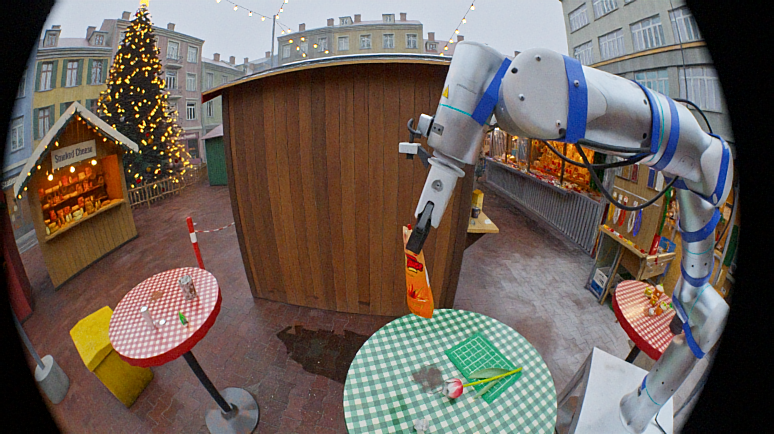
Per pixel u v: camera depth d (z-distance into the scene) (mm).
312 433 1083
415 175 1755
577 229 3322
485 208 5472
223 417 1007
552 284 2408
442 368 603
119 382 687
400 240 1938
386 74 1540
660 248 1117
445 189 367
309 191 1905
